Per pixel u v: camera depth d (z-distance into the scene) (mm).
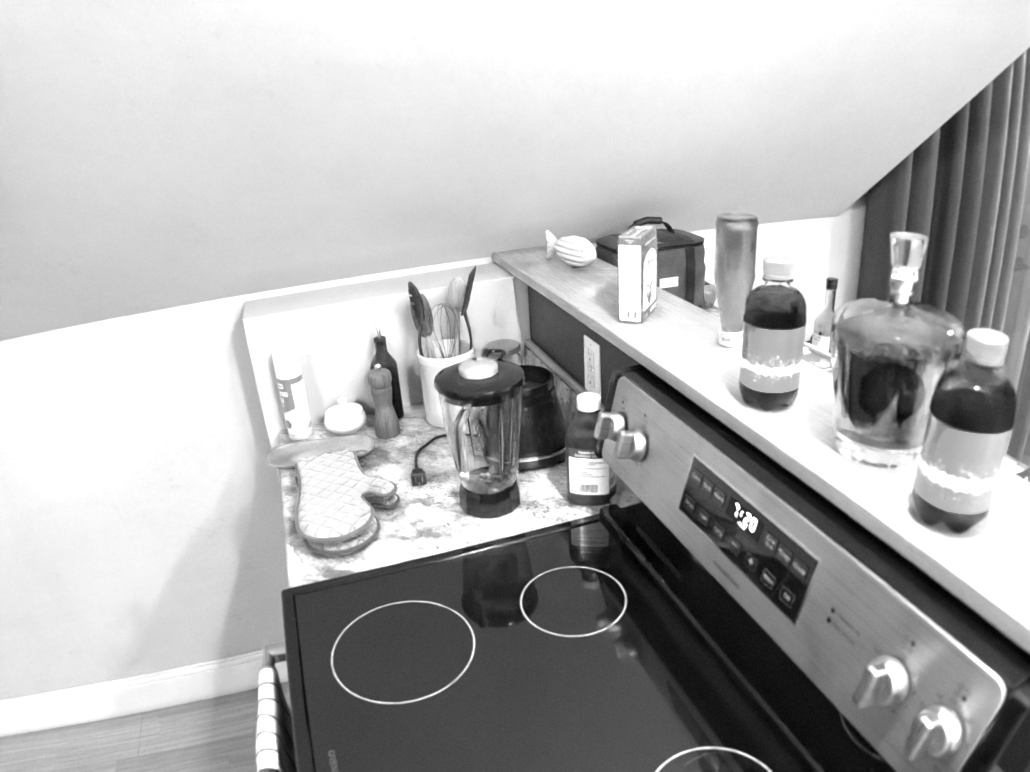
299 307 1531
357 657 926
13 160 948
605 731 793
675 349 1080
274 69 968
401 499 1303
